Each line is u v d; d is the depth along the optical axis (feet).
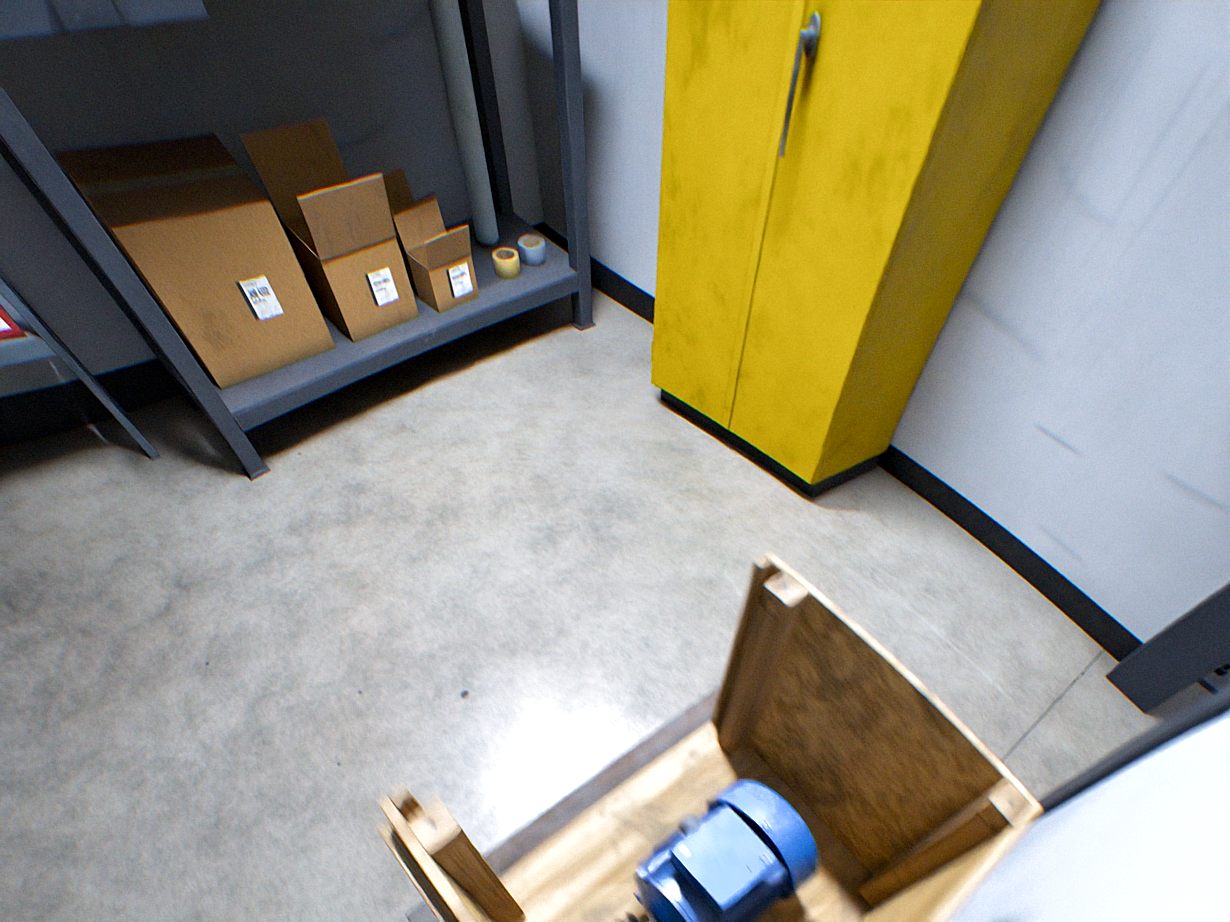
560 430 6.094
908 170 3.274
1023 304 4.158
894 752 2.126
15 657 4.905
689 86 3.941
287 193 5.192
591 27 5.561
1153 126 3.438
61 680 4.834
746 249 4.224
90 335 5.644
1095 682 5.189
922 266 3.840
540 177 6.960
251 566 5.337
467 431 6.082
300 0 5.242
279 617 5.101
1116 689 5.178
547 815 3.090
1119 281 3.772
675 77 3.984
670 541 5.471
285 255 4.959
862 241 3.617
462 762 4.620
